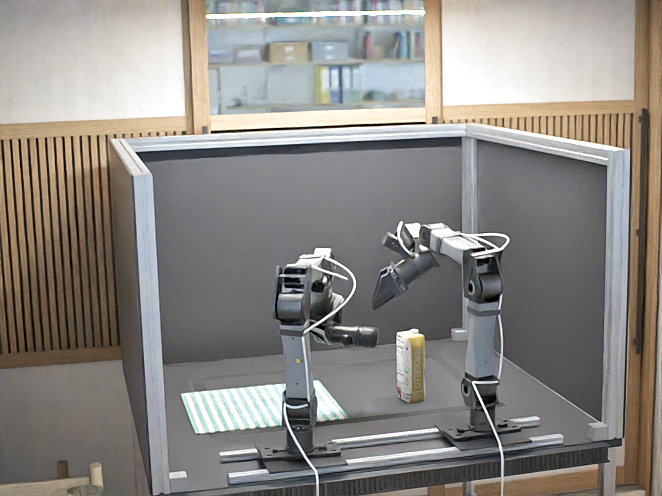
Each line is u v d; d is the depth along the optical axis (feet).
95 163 11.298
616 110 12.502
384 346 11.874
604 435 8.881
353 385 10.538
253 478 8.236
